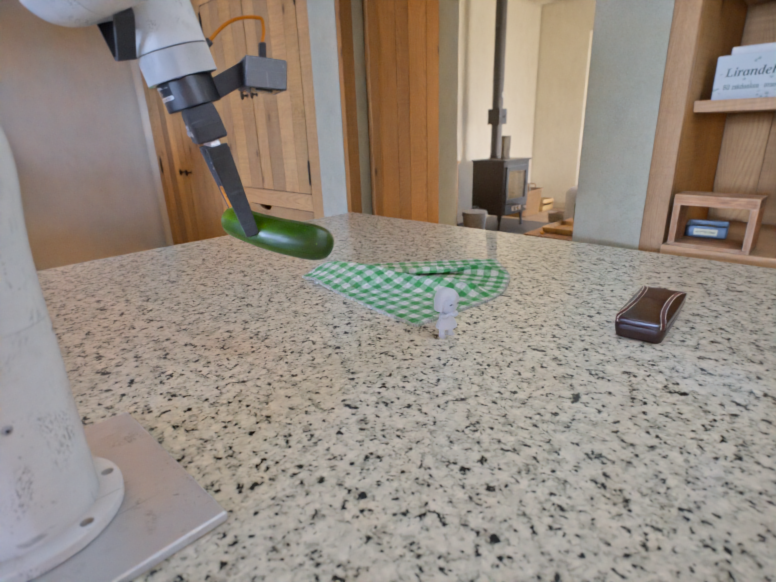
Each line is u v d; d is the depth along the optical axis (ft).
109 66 9.861
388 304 2.535
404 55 6.343
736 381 1.707
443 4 6.751
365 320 2.363
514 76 20.226
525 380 1.759
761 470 1.271
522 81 20.735
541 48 20.999
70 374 1.911
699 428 1.453
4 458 0.945
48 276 3.307
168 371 1.910
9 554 0.995
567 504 1.178
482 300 2.550
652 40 3.400
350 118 5.921
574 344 2.035
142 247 11.088
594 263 3.209
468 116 18.606
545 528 1.109
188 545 1.094
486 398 1.650
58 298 2.838
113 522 1.127
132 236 10.883
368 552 1.061
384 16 5.966
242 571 1.024
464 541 1.081
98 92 9.823
